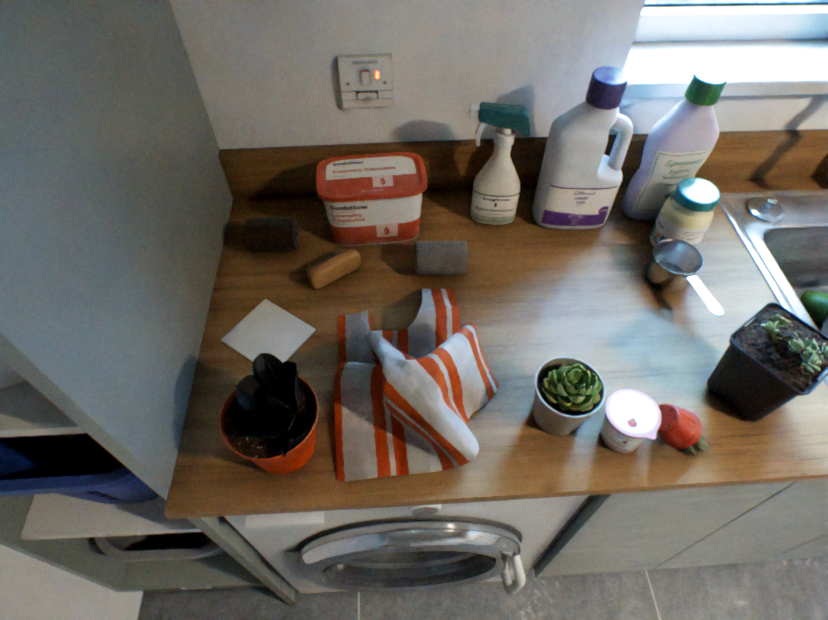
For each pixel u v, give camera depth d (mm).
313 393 665
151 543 1286
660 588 1437
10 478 829
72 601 1128
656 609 1406
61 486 766
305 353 808
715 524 1000
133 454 595
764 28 947
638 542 1077
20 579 977
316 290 883
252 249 912
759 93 898
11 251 417
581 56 856
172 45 757
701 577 1452
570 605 1414
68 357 485
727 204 1003
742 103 940
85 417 516
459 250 863
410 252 935
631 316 848
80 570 1129
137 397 611
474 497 676
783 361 659
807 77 888
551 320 844
